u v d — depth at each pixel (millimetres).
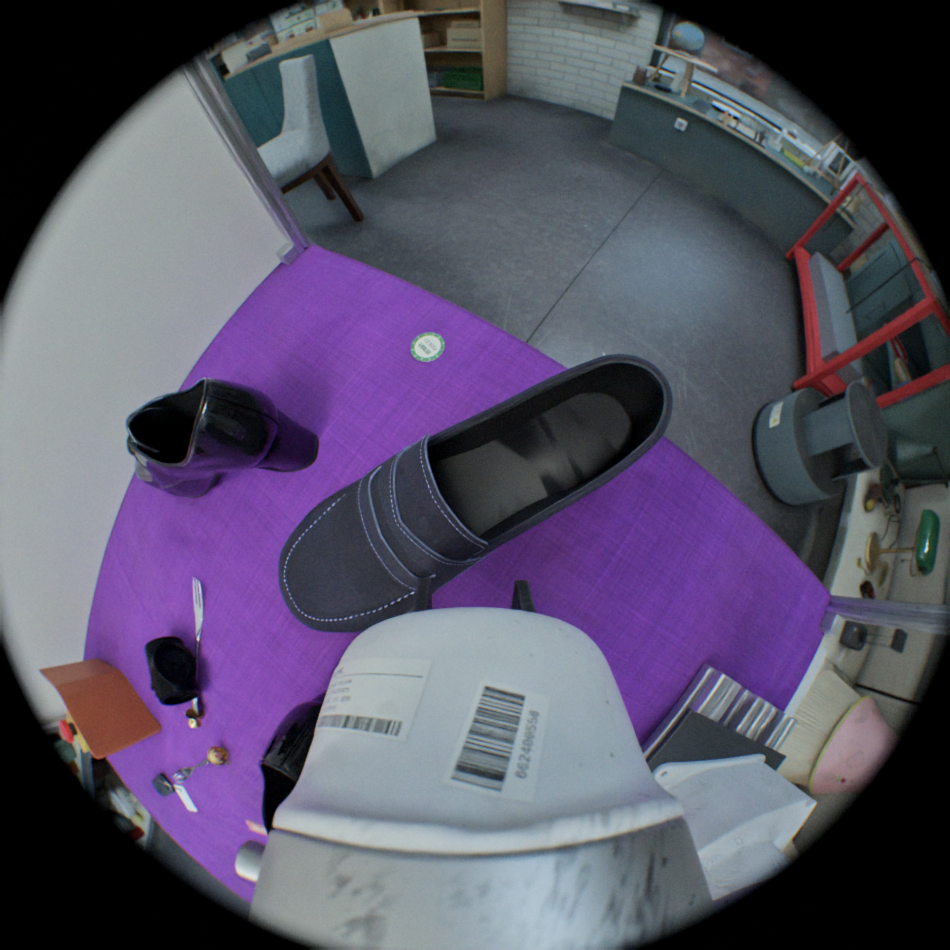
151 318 195
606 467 202
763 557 211
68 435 155
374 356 260
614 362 158
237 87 668
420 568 161
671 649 203
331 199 1293
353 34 475
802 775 376
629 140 1230
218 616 224
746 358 1005
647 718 193
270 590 227
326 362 262
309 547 192
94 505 211
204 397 132
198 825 162
